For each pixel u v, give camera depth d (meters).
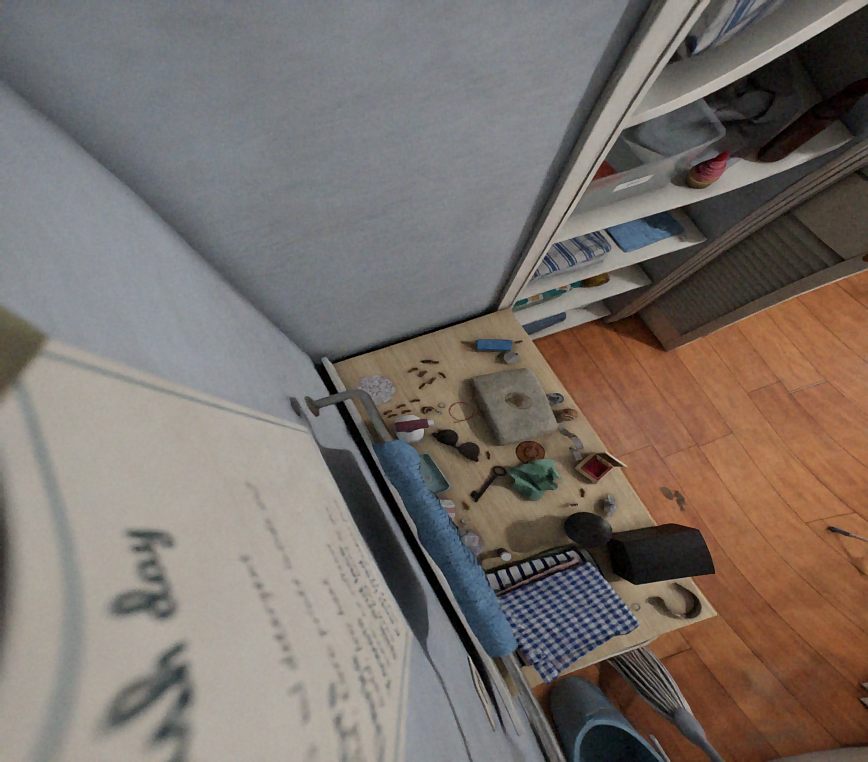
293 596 0.238
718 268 1.625
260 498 0.272
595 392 2.117
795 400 2.108
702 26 0.560
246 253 0.608
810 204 1.264
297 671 0.200
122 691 0.123
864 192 1.189
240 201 0.502
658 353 2.170
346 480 0.708
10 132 0.296
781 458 2.033
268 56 0.360
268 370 0.595
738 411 2.093
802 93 1.055
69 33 0.332
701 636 1.838
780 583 1.895
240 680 0.162
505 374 1.189
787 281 1.409
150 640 0.133
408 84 0.421
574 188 0.707
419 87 0.428
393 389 1.200
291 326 0.913
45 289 0.212
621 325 2.209
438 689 0.535
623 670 1.765
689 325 1.933
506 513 1.115
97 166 0.383
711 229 1.348
